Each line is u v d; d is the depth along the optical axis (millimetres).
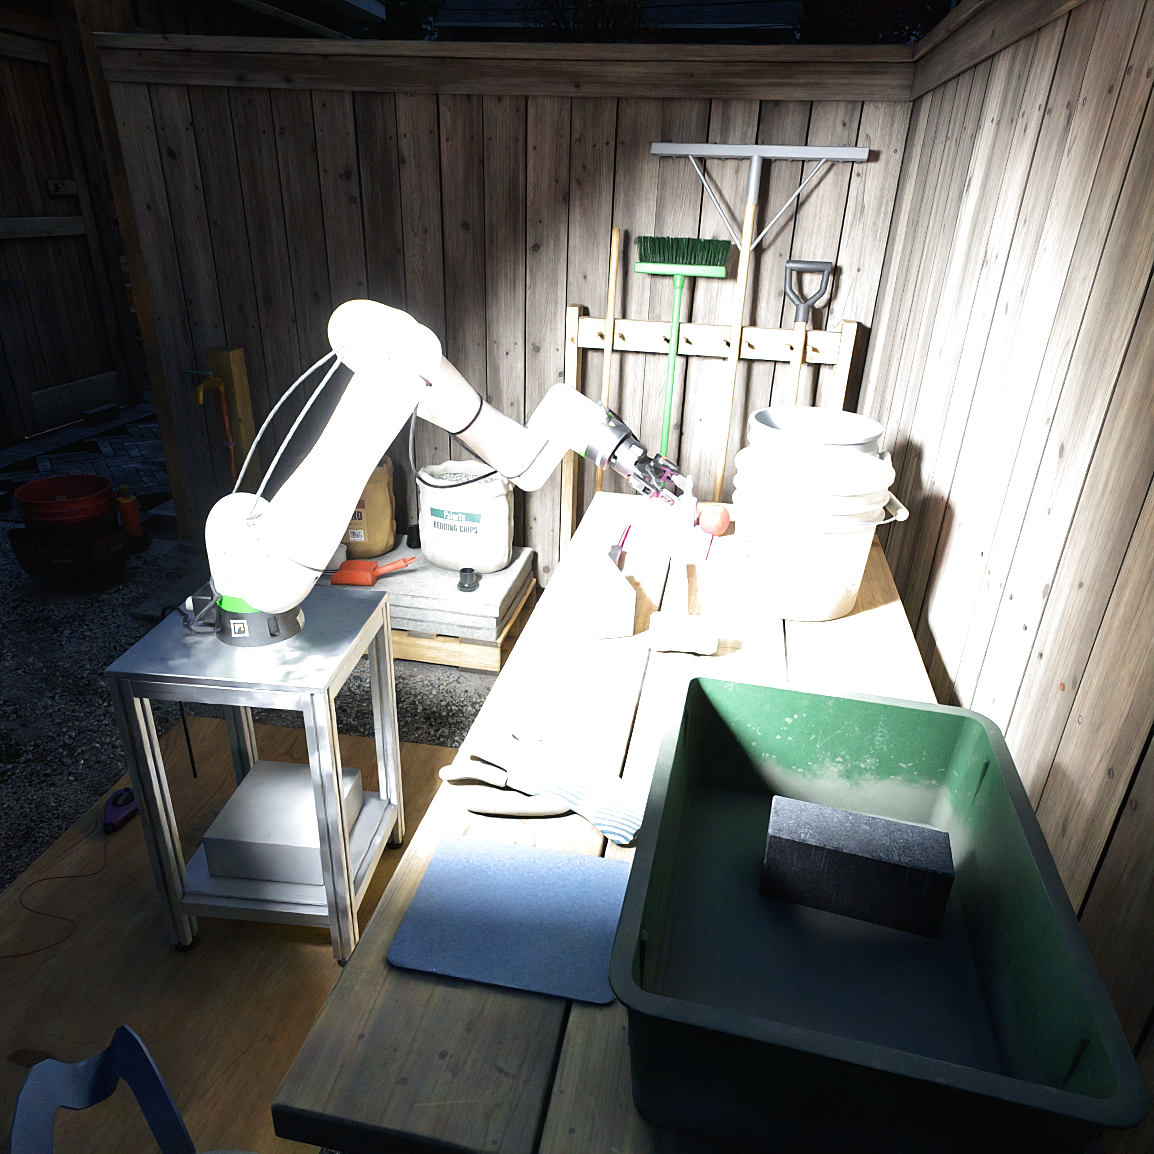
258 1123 1398
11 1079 1456
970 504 1338
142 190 2818
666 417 2617
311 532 1287
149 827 1553
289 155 2679
